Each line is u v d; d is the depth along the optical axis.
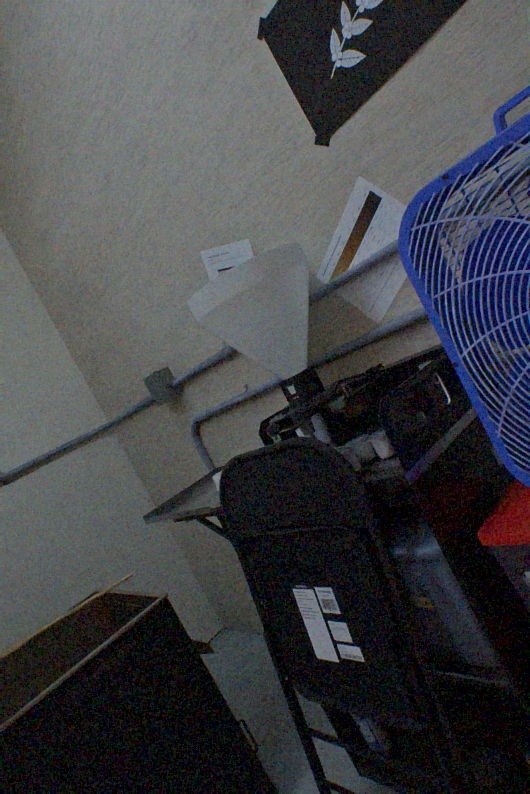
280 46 1.159
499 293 0.780
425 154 1.046
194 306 1.202
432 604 0.974
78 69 1.656
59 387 2.487
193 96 1.386
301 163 1.247
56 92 1.782
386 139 1.086
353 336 1.353
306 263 1.208
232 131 1.347
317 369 1.487
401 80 1.020
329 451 0.946
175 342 1.912
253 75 1.238
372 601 0.971
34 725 1.129
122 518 2.501
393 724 0.985
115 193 1.790
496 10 0.874
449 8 0.915
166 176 1.583
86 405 2.543
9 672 1.575
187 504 1.630
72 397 2.512
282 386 1.288
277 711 1.834
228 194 1.444
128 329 2.099
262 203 1.376
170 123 1.483
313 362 1.447
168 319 1.883
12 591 2.149
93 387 2.544
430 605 0.974
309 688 1.191
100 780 1.175
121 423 2.497
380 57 1.025
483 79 0.927
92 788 1.162
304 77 1.150
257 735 1.767
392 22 0.985
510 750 1.211
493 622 0.890
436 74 0.974
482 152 0.683
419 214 0.777
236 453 1.938
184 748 1.302
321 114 1.160
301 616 1.149
